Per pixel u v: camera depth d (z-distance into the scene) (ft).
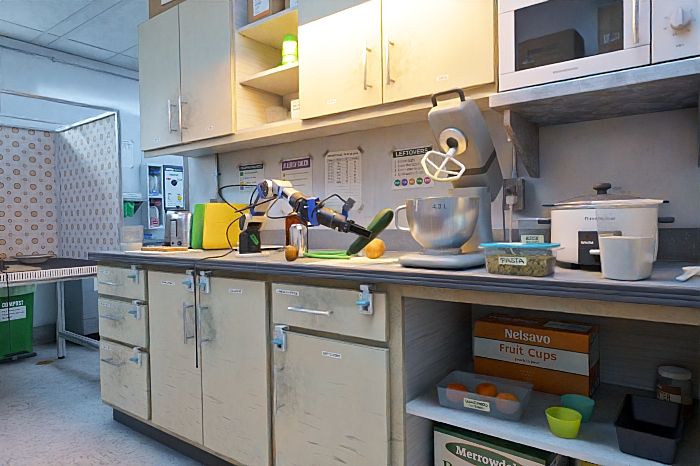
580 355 4.441
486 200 4.687
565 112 4.571
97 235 10.574
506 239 5.504
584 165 5.052
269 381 5.325
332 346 4.693
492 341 4.992
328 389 4.741
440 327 5.066
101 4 10.855
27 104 13.029
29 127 11.252
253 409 5.446
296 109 6.582
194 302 6.088
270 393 5.338
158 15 7.951
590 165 5.017
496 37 4.545
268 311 5.312
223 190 8.775
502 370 4.929
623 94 3.933
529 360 4.746
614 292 3.088
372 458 4.434
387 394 4.325
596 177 4.985
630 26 3.664
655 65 3.539
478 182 4.722
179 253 6.781
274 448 5.339
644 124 4.710
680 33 3.474
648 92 3.882
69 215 11.477
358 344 4.533
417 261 4.165
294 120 6.197
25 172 11.228
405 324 4.430
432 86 4.901
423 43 4.950
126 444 7.105
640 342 4.730
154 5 8.106
